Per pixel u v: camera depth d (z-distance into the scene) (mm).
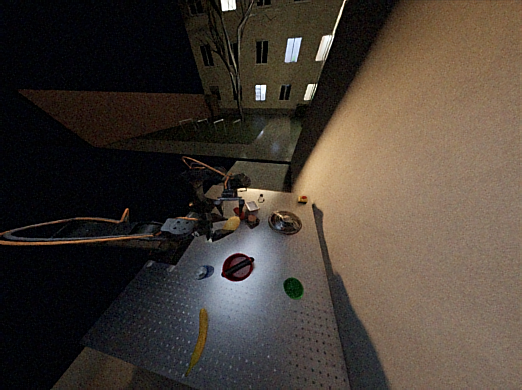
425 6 407
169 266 597
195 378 368
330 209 741
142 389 737
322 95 1455
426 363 248
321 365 384
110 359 822
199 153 3838
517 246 184
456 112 280
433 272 265
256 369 379
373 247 414
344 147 728
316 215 924
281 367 382
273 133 5853
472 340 205
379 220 413
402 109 413
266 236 740
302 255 657
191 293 527
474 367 198
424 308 267
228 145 4451
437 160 296
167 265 616
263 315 473
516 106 209
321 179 970
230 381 364
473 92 261
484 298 202
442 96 312
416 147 347
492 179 217
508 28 233
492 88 237
